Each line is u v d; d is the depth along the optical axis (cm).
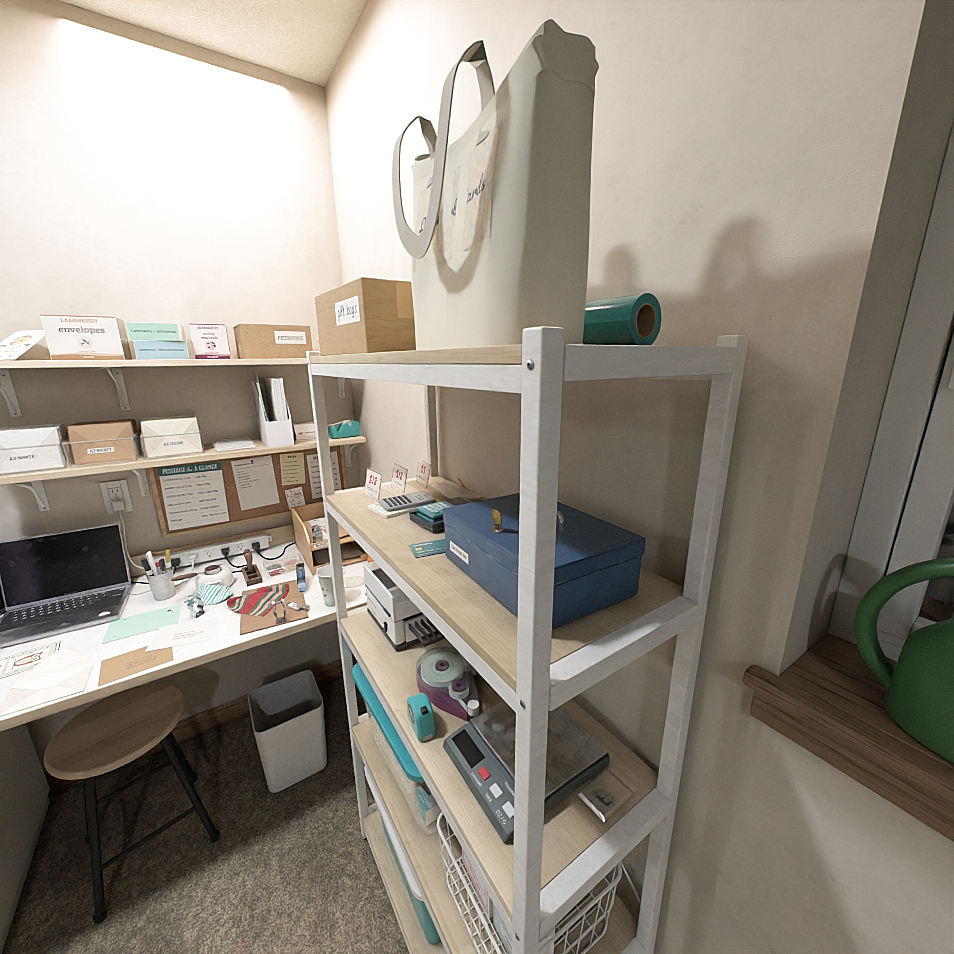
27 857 126.8
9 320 121.1
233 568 153.8
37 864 129.5
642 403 63.1
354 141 136.3
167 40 126.4
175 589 140.0
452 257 49.9
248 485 164.1
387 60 110.5
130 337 122.2
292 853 131.6
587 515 63.9
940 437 49.1
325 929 113.9
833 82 40.4
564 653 46.9
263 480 166.7
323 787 151.9
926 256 47.4
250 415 160.2
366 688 106.7
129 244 131.5
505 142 39.6
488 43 78.4
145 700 131.4
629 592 56.7
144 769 159.4
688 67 50.7
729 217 49.6
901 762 41.9
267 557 162.2
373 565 110.6
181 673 166.5
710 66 48.8
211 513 159.2
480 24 79.3
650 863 71.2
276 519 173.7
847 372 43.5
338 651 202.8
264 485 167.3
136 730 120.7
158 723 122.9
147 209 132.0
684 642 59.1
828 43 40.2
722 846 63.5
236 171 142.1
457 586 61.0
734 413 50.4
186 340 141.6
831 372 43.9
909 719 43.8
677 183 53.9
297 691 168.4
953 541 115.6
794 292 45.5
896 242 43.1
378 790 105.4
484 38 79.0
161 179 132.3
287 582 142.6
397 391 138.8
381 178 124.2
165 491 149.7
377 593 104.2
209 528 159.6
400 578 67.2
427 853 90.6
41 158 117.8
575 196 41.7
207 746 168.7
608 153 61.4
